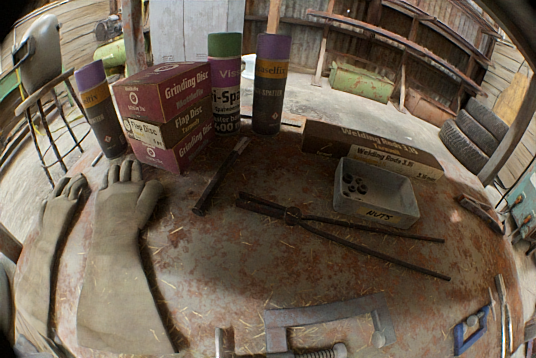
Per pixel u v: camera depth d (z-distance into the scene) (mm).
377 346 146
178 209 257
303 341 161
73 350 69
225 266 213
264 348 153
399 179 320
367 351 151
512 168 811
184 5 1002
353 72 1328
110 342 95
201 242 229
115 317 121
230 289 194
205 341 148
